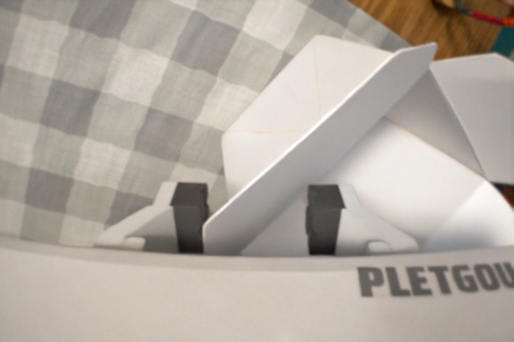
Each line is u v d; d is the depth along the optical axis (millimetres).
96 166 199
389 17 204
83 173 199
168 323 62
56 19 150
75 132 185
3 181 183
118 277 71
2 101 160
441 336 57
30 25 146
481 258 75
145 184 216
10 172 182
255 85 203
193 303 66
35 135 177
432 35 220
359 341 58
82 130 185
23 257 73
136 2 159
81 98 176
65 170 194
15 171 183
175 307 65
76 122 182
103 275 71
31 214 201
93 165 198
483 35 232
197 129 207
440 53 230
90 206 212
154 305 65
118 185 210
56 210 205
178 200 114
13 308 60
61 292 66
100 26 160
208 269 74
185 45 179
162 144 205
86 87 174
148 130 198
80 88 173
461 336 56
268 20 185
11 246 76
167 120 199
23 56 153
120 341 57
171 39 175
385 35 209
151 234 105
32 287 66
